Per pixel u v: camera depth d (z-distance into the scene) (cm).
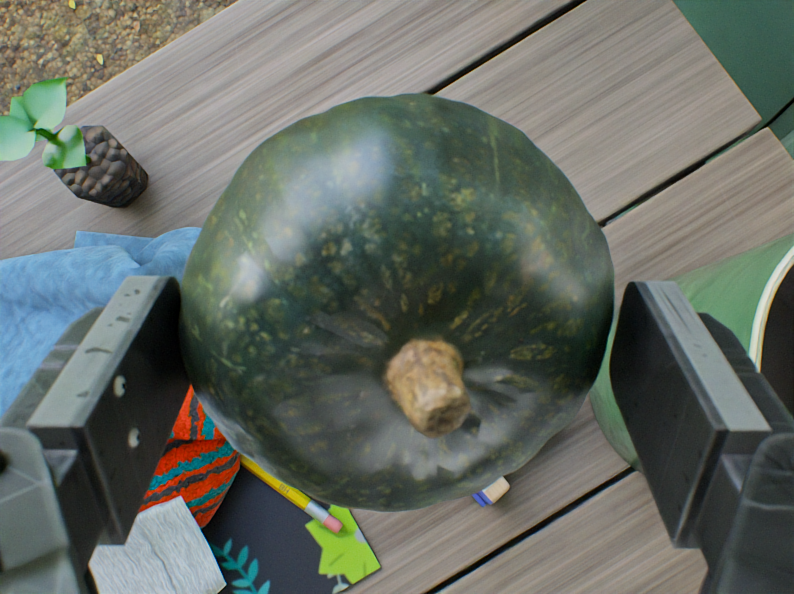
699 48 41.6
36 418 7.9
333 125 9.6
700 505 8.6
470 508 38.9
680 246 40.0
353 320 9.1
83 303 39.5
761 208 39.9
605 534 38.1
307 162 9.2
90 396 8.2
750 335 19.9
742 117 40.7
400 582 38.7
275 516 39.5
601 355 10.8
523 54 42.5
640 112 41.3
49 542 6.3
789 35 52.8
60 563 5.6
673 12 42.0
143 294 10.2
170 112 44.0
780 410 8.8
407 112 9.6
